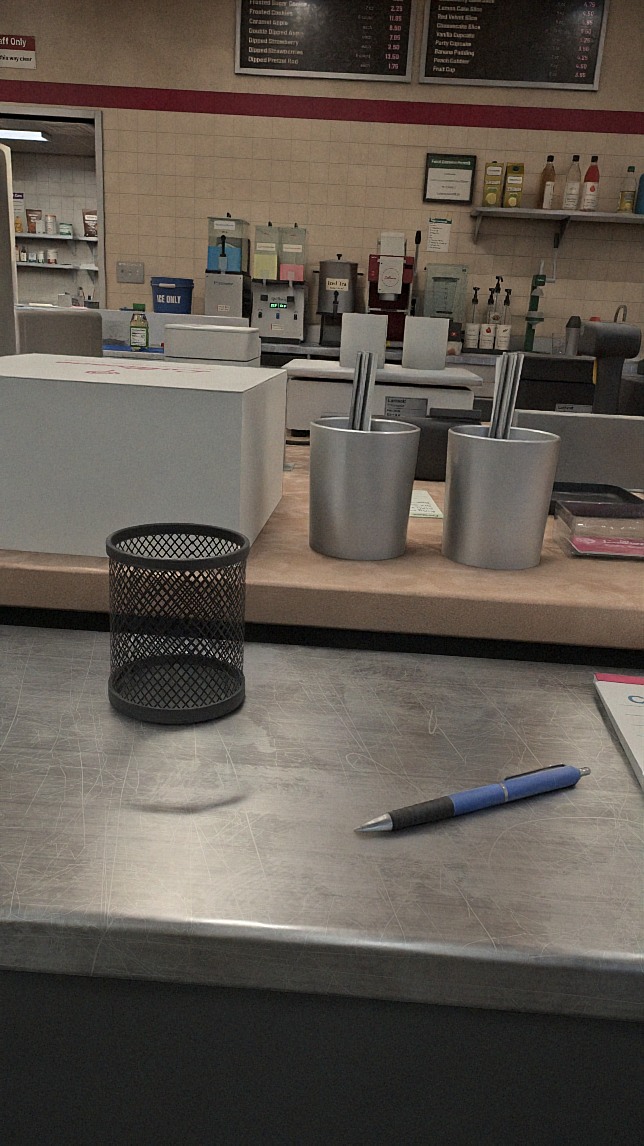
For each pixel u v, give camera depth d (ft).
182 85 15.735
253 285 15.583
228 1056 2.497
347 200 16.148
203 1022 2.467
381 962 1.074
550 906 1.148
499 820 1.338
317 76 15.532
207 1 15.337
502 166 15.356
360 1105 2.525
